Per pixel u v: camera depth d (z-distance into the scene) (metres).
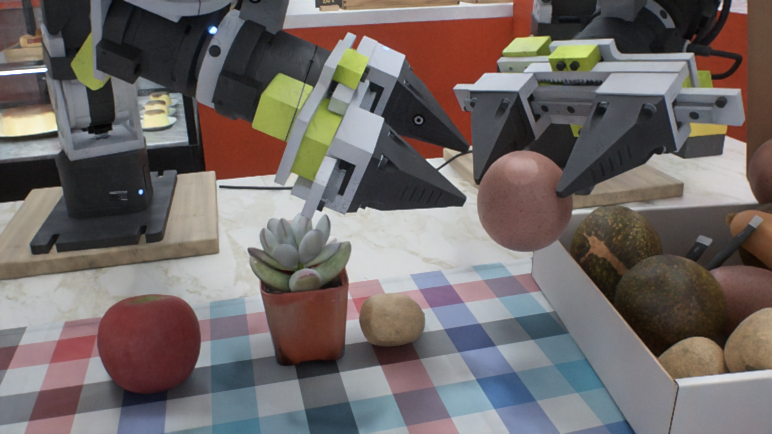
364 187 0.340
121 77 0.367
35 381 0.477
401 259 0.655
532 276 0.605
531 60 0.453
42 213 0.747
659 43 0.420
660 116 0.363
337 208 0.347
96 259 0.647
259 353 0.507
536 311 0.555
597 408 0.436
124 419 0.437
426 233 0.713
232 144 1.795
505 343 0.512
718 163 0.911
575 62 0.407
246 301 0.583
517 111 0.433
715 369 0.396
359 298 0.583
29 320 0.561
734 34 1.078
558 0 0.743
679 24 0.445
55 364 0.497
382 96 0.422
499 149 0.426
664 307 0.424
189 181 0.837
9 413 0.443
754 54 0.562
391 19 1.785
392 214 0.765
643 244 0.513
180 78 0.369
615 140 0.365
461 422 0.428
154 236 0.661
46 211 0.752
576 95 0.420
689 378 0.358
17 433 0.424
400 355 0.500
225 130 1.777
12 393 0.464
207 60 0.361
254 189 0.857
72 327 0.547
